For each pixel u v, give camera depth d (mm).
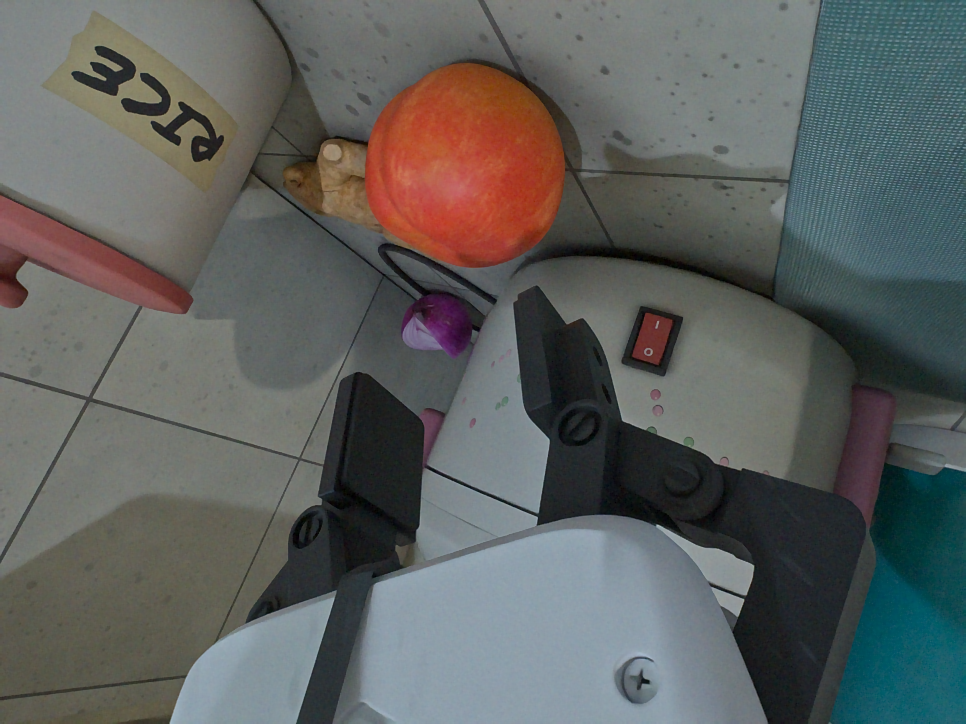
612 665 71
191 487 471
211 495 488
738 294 306
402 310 638
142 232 231
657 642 71
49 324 367
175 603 481
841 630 82
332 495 139
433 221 220
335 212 371
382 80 277
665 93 217
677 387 289
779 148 222
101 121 214
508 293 379
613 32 199
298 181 366
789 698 78
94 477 408
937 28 155
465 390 364
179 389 446
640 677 71
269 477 534
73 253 210
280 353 517
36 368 366
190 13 232
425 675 82
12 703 394
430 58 249
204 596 503
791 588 85
